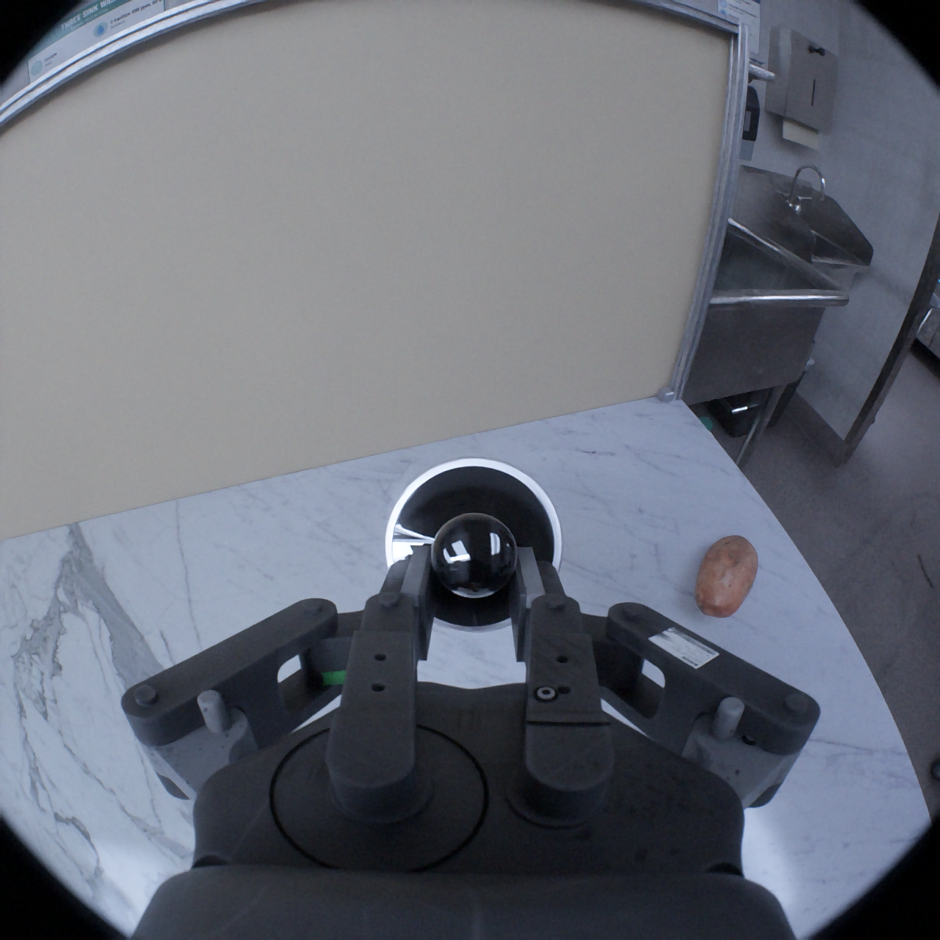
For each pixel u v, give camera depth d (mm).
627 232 487
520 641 117
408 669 74
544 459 615
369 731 55
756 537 504
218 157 314
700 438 634
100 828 238
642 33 306
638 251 510
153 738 55
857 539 1291
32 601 431
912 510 1341
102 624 427
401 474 604
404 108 336
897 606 1060
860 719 308
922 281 907
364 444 613
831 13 626
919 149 679
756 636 412
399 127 349
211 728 64
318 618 98
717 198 464
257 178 343
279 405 530
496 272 489
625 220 475
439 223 431
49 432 429
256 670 78
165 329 413
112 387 431
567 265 503
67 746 298
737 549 432
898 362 1143
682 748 76
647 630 93
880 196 952
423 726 66
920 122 609
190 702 63
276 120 309
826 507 1414
